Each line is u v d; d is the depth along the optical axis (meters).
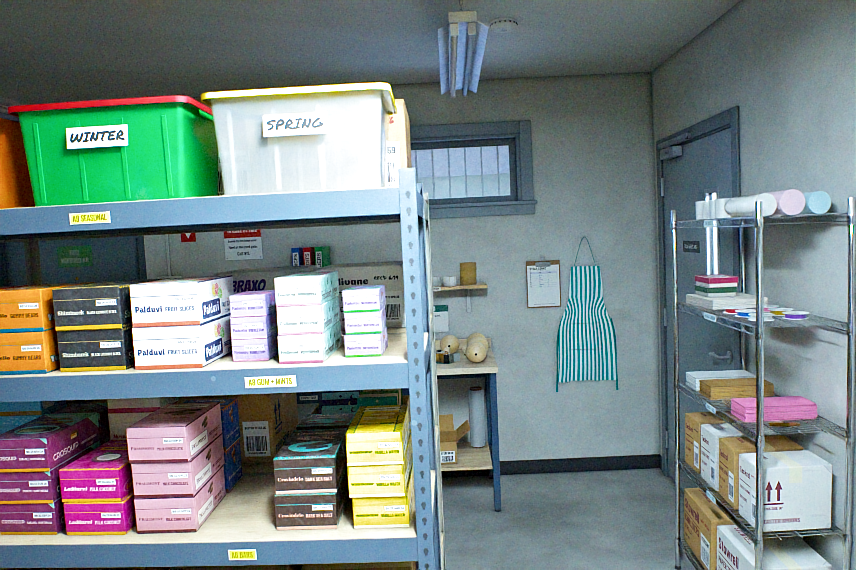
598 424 4.614
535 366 4.592
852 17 2.187
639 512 3.922
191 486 1.641
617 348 4.567
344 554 1.586
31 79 3.786
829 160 2.382
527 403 4.615
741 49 3.048
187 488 1.641
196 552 1.596
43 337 1.588
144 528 1.648
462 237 4.533
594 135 4.455
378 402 2.174
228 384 1.560
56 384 1.571
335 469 1.635
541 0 2.942
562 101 4.442
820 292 2.487
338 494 1.680
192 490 1.642
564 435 4.626
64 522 1.690
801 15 2.509
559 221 4.507
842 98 2.278
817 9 2.396
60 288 1.581
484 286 4.314
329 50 3.577
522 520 3.903
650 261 4.513
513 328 4.575
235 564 1.596
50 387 1.572
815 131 2.464
